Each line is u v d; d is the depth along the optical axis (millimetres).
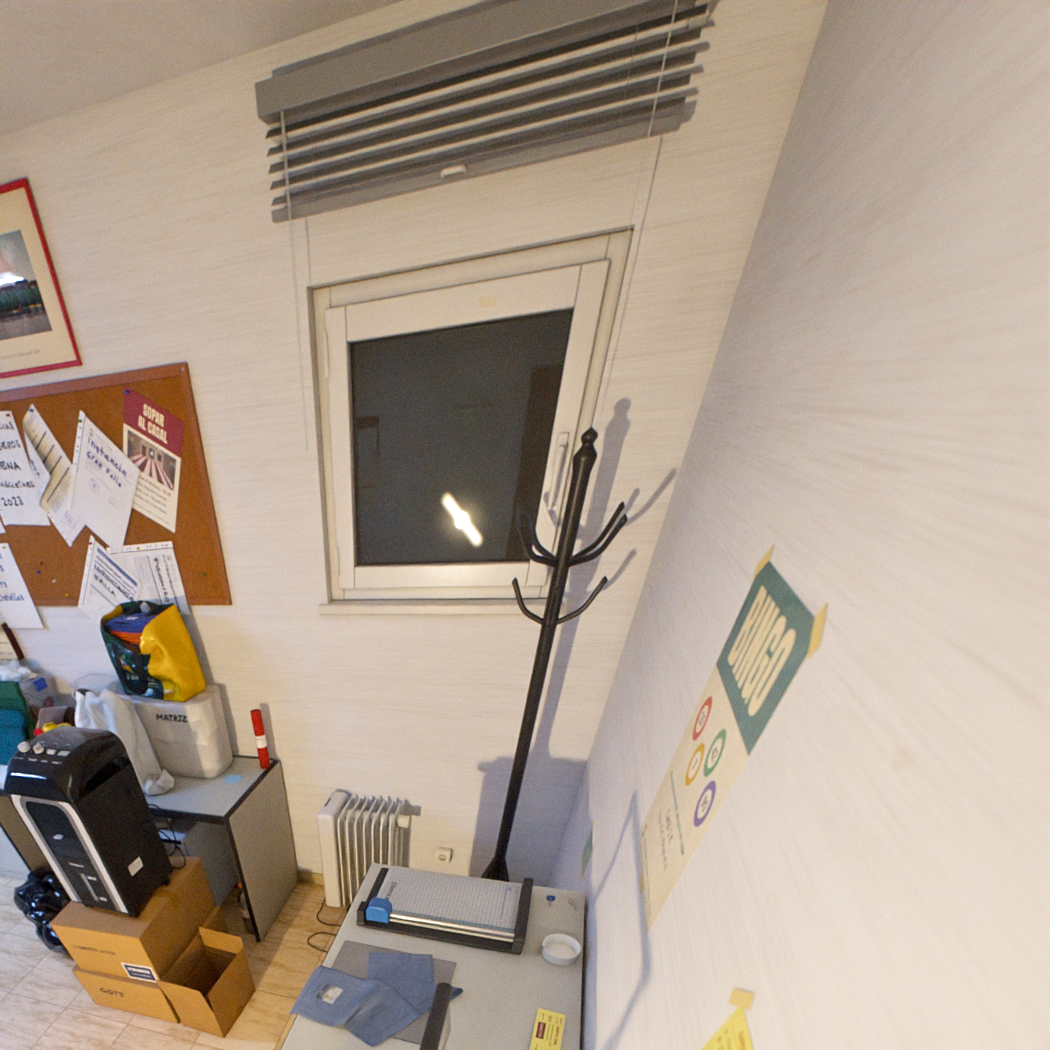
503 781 2125
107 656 2297
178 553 1879
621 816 1148
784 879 444
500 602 1685
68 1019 2353
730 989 496
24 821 1729
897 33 587
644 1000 734
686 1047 565
